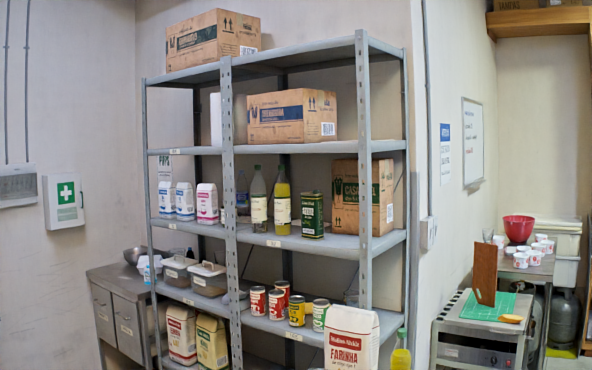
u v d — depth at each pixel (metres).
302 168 2.327
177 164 2.984
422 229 1.970
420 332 2.062
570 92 3.394
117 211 3.173
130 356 2.626
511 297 2.295
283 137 1.853
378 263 2.082
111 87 3.100
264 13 2.418
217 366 2.297
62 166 2.783
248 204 2.476
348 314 1.434
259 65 2.164
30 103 2.560
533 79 3.617
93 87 2.971
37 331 2.592
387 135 2.011
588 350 3.008
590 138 3.301
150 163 3.193
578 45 3.298
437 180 2.194
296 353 2.438
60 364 2.725
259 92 2.477
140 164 3.282
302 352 2.410
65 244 2.804
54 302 2.716
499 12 3.354
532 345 2.792
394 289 2.035
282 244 1.857
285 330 1.880
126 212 3.241
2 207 2.358
